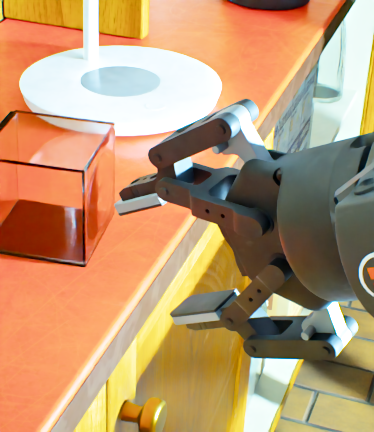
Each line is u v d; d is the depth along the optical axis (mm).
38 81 925
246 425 1697
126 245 719
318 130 1829
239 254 505
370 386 1984
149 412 741
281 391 1777
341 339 502
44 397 575
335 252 432
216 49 1059
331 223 429
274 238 486
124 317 650
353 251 390
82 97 896
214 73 958
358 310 2206
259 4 1171
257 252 497
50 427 560
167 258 716
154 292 698
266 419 1712
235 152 483
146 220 750
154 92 912
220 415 1155
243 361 1193
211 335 1019
